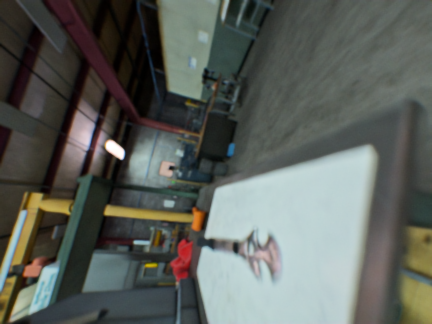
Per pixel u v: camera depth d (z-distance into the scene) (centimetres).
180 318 27.5
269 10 316.1
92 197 54.3
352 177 8.0
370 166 7.4
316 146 11.3
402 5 77.3
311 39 146.9
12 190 323.4
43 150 368.2
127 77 645.6
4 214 318.9
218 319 19.8
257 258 13.9
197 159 493.6
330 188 9.1
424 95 61.7
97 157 574.4
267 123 196.9
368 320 6.4
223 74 492.7
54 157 397.9
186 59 456.7
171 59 463.2
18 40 277.3
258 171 19.5
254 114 253.2
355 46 98.0
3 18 251.2
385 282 6.2
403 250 6.4
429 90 60.6
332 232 8.4
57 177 424.8
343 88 99.2
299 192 11.4
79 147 476.6
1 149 274.3
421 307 39.7
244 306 14.8
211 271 27.4
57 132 395.2
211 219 37.2
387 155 7.1
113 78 468.8
